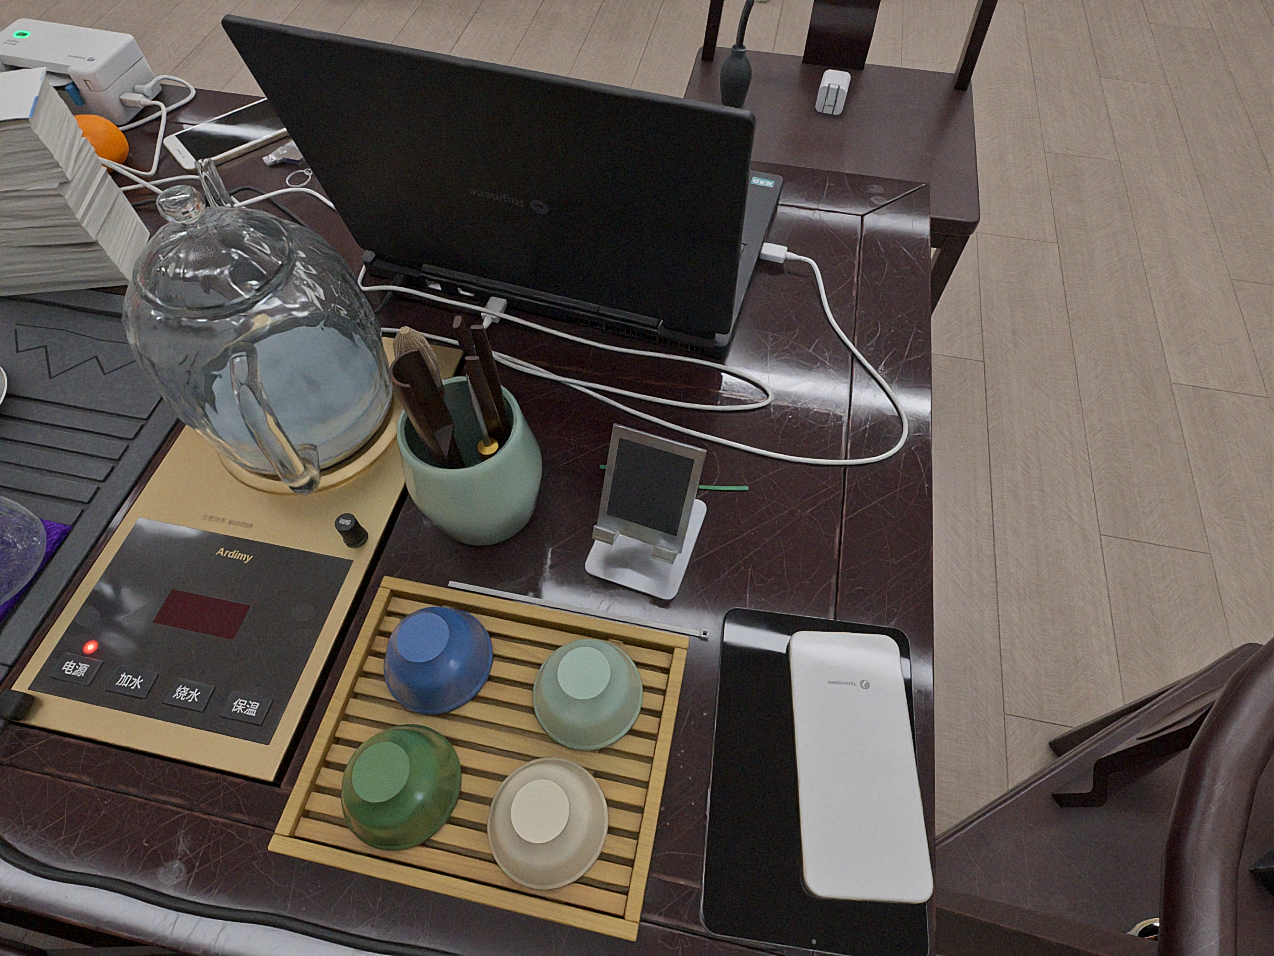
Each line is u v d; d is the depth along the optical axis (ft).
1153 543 4.500
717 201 1.597
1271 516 4.603
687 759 1.547
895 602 1.737
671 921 1.391
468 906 1.403
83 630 1.678
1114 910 2.221
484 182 1.781
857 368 2.122
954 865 2.285
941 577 4.374
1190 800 1.450
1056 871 2.277
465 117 1.599
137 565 1.765
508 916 1.395
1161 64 7.380
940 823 3.661
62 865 1.438
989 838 2.325
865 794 1.460
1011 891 2.247
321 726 1.511
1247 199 6.255
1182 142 6.684
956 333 5.422
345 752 1.503
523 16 7.847
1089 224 6.077
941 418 5.004
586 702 1.423
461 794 1.497
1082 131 6.770
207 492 1.878
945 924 1.997
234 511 1.849
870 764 1.490
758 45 7.549
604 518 1.695
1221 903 1.349
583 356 2.144
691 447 1.542
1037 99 7.044
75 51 2.628
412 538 1.824
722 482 1.914
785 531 1.838
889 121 4.390
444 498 1.578
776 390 2.079
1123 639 4.172
